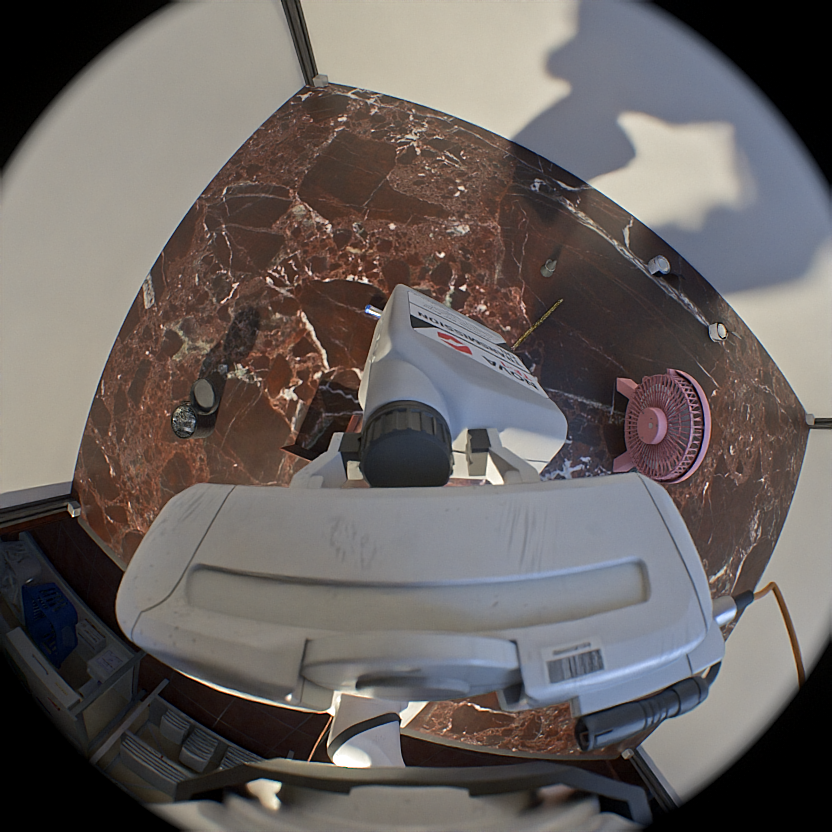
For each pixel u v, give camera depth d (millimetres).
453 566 87
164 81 269
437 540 94
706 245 483
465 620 75
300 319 552
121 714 989
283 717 1353
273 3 276
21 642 578
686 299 563
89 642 1035
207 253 551
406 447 128
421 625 74
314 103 560
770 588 66
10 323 262
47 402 408
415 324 216
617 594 74
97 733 739
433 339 205
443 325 256
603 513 96
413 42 385
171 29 185
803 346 436
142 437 544
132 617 59
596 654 59
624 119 358
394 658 55
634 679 59
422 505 106
